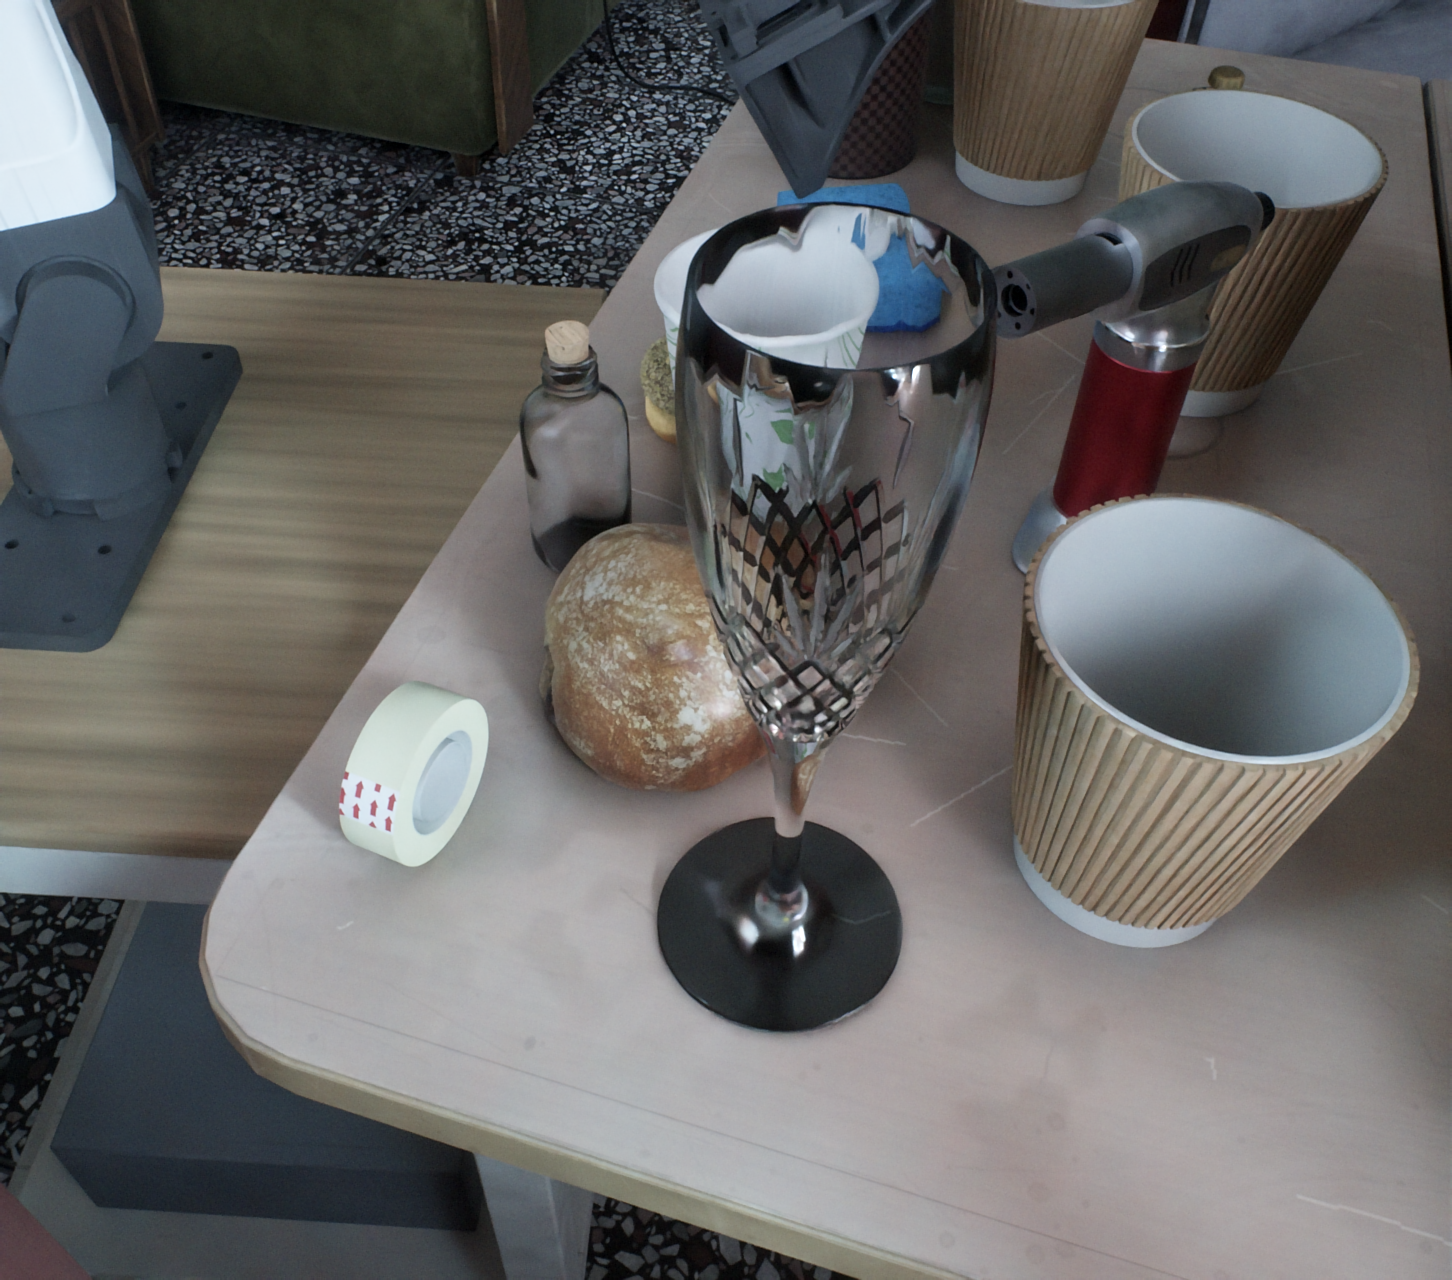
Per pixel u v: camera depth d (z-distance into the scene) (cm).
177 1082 90.2
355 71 206.4
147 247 52.6
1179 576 41.6
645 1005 40.6
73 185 49.1
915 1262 35.9
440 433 65.4
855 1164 37.4
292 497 61.9
